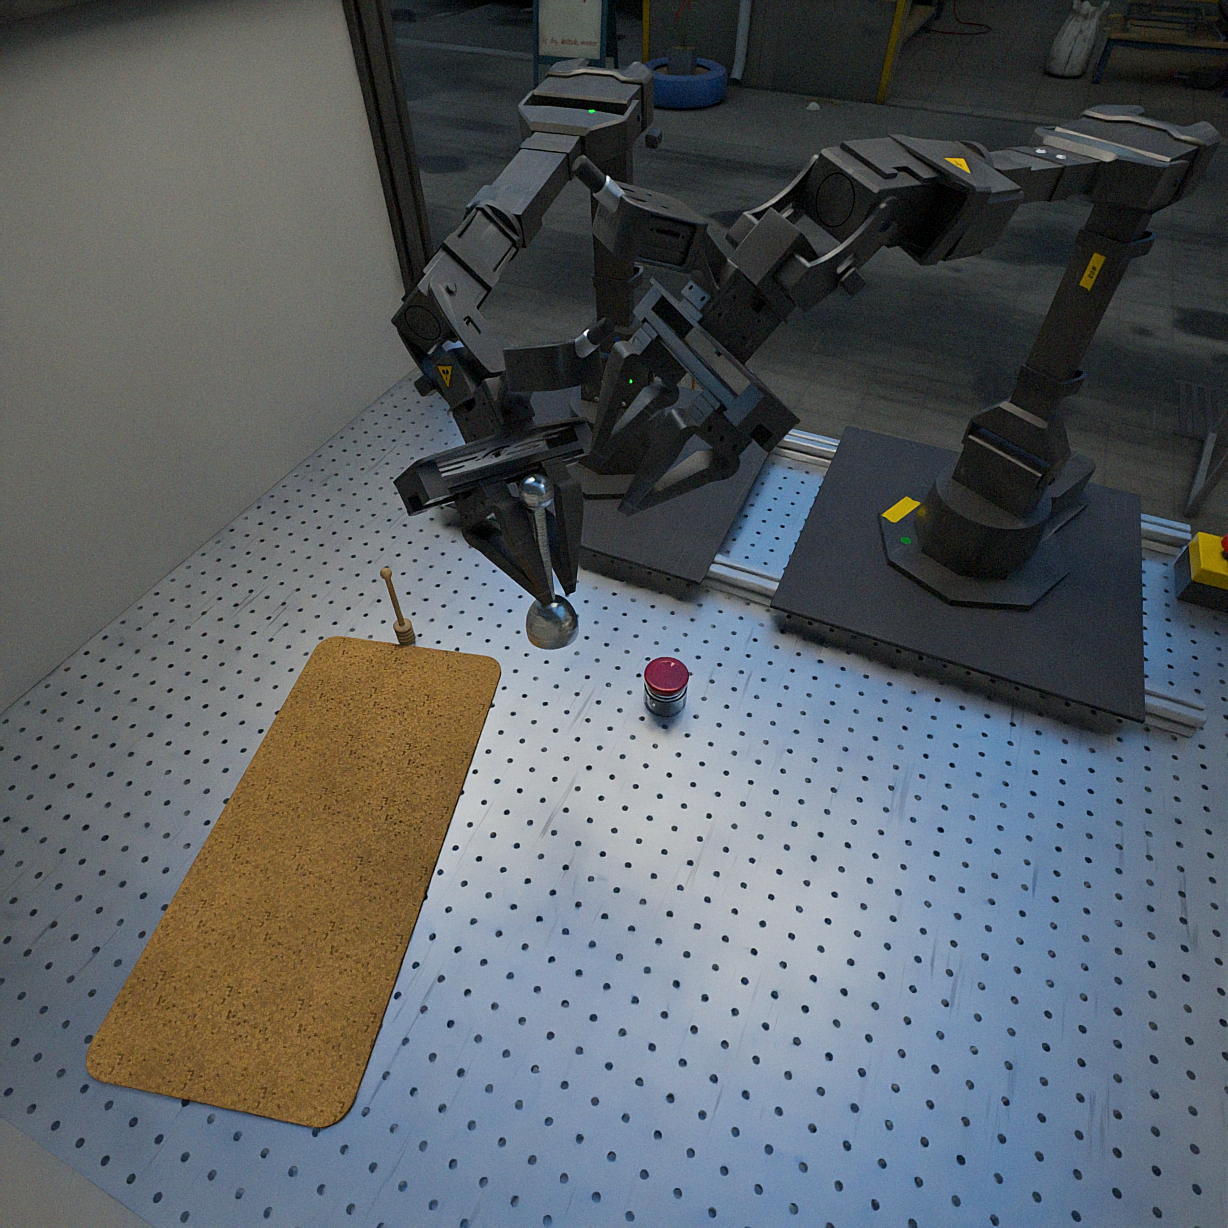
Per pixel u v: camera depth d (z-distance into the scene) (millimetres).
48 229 693
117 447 818
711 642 853
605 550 902
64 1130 547
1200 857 681
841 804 718
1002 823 704
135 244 770
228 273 878
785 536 971
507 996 606
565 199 3994
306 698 798
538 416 1092
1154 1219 511
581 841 694
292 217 936
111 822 708
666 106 5030
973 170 430
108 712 792
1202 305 3172
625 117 631
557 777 738
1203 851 685
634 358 476
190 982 610
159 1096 561
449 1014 597
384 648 843
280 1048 578
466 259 512
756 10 5077
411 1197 520
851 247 404
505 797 724
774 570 930
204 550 957
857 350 2931
